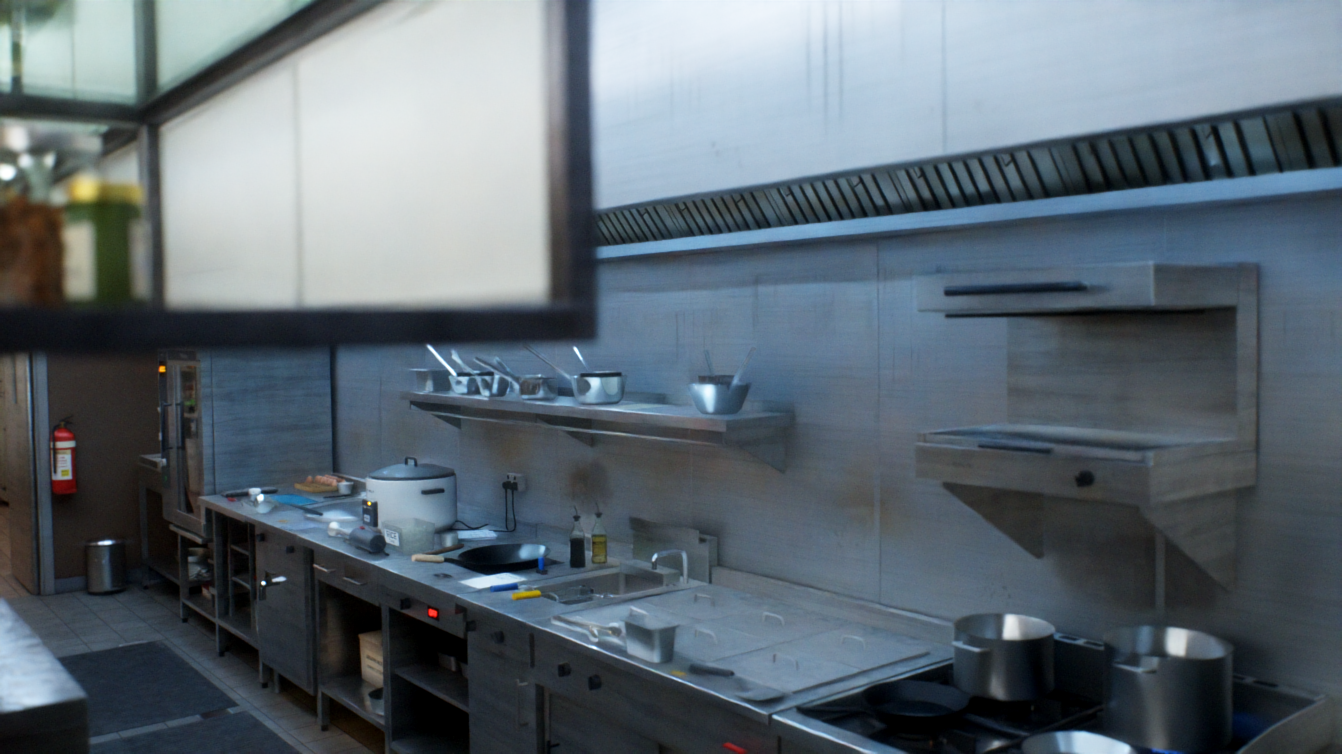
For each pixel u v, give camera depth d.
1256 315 2.527
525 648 3.590
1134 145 2.586
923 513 3.302
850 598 3.516
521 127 0.925
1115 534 2.828
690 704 2.941
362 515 5.052
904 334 3.335
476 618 3.838
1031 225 2.986
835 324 3.550
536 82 0.905
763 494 3.838
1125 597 2.813
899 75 1.788
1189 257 2.655
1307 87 1.315
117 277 0.901
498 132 0.955
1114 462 2.319
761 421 3.613
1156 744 2.382
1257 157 2.383
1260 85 1.356
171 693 5.649
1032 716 2.736
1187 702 2.359
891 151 1.806
